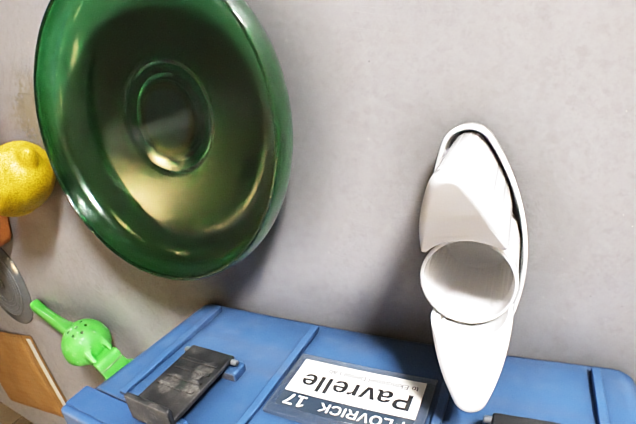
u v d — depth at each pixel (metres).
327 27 0.264
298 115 0.295
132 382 0.288
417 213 0.286
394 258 0.305
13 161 0.370
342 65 0.270
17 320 0.623
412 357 0.302
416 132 0.266
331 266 0.329
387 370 0.291
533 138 0.239
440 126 0.259
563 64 0.218
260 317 0.368
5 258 0.559
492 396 0.256
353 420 0.244
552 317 0.272
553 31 0.214
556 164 0.239
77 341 0.452
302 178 0.312
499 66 0.233
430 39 0.242
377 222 0.300
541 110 0.232
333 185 0.303
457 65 0.242
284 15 0.272
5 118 0.443
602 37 0.205
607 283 0.249
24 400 0.742
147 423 0.249
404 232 0.295
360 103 0.274
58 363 0.615
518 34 0.222
